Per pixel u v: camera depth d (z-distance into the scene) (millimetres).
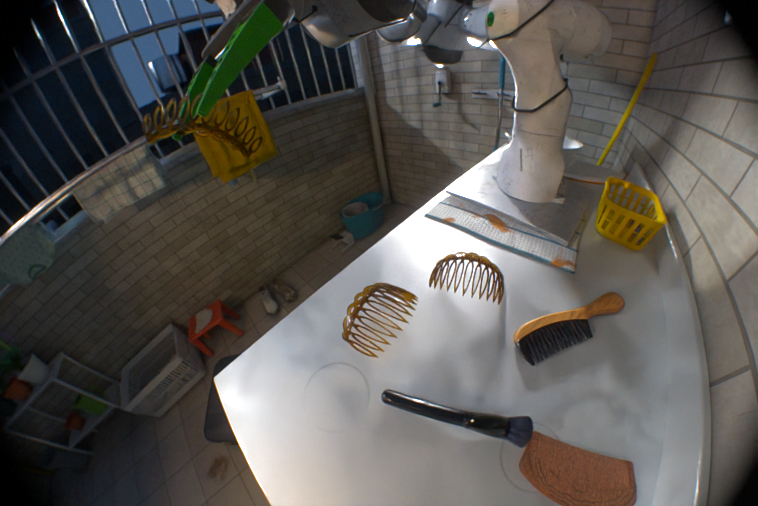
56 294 533
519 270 299
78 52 313
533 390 183
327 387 225
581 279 263
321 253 1793
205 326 1103
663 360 149
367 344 258
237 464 727
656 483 77
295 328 290
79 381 661
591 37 185
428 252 359
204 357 1190
